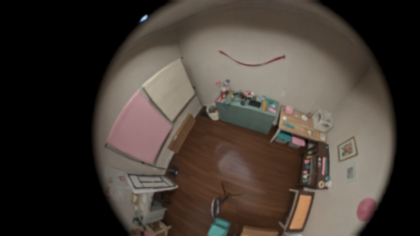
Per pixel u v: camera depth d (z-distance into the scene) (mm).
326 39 397
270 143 2190
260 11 410
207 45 1034
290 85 1345
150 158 1053
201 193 1596
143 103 747
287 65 1055
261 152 2082
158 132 1183
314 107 1482
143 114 801
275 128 2399
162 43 623
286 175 1805
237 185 1725
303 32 496
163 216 1097
